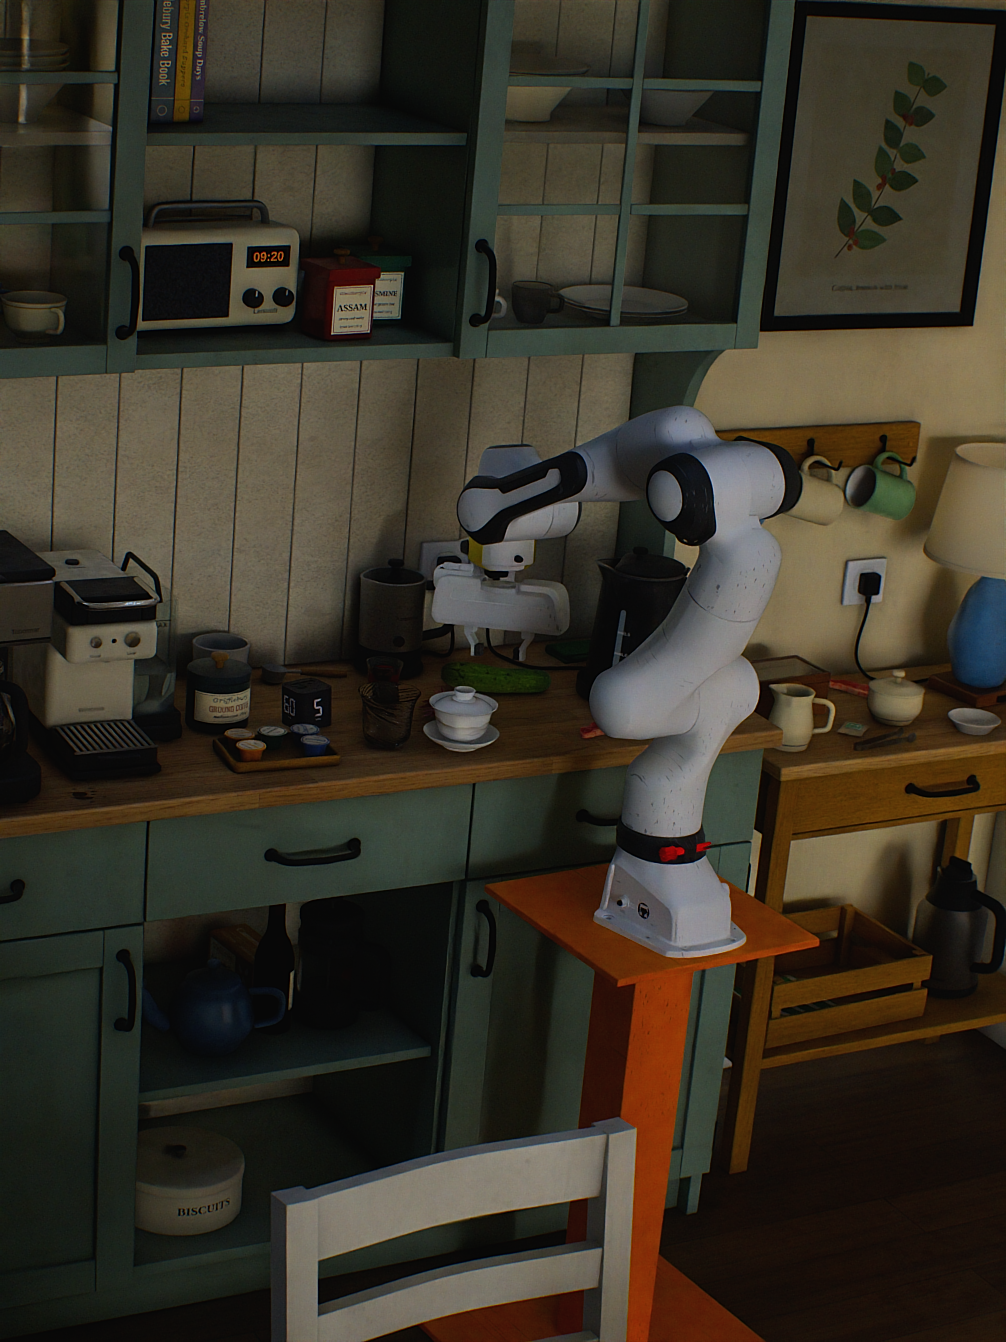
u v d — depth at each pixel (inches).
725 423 179.09
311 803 151.87
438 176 152.72
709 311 164.67
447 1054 163.13
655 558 166.22
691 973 152.48
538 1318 163.20
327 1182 169.43
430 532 170.03
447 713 155.28
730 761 164.81
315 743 152.77
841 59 173.02
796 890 195.97
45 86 139.44
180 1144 165.55
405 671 167.55
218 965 159.46
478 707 155.99
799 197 175.15
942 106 177.95
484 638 174.61
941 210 180.81
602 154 166.54
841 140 175.15
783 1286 169.72
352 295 150.65
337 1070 161.18
